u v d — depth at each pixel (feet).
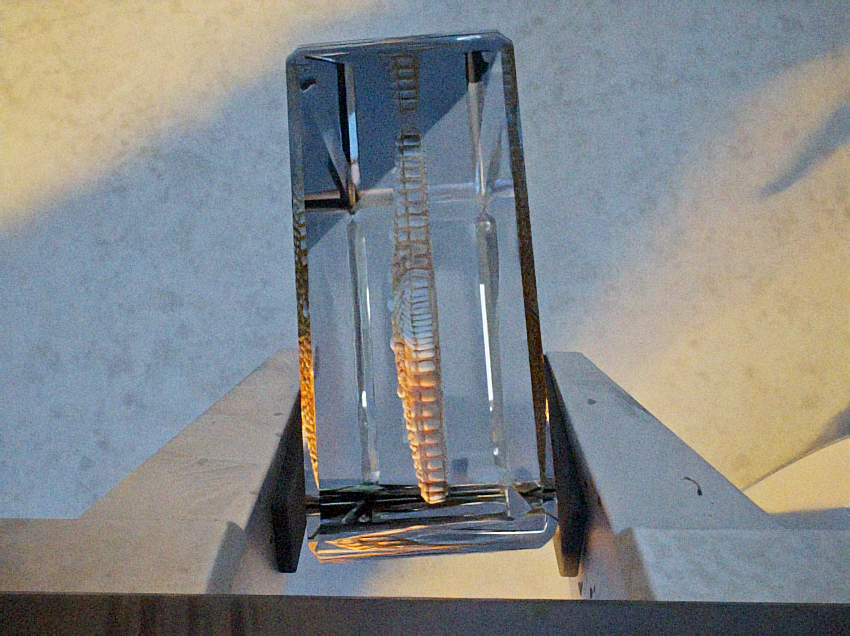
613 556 0.198
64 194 0.652
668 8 0.662
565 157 0.644
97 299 0.637
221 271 0.638
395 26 0.666
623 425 0.270
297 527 0.260
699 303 0.623
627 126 0.647
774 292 0.623
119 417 0.622
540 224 0.636
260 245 0.640
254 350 0.627
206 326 0.631
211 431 0.263
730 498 0.227
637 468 0.242
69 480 0.616
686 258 0.629
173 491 0.227
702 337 0.619
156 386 0.625
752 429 0.607
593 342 0.621
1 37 0.675
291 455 0.267
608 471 0.241
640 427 0.269
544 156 0.645
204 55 0.667
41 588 0.177
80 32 0.673
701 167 0.640
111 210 0.648
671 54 0.655
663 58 0.655
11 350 0.633
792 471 0.539
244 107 0.659
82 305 0.637
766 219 0.632
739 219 0.632
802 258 0.626
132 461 0.617
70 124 0.661
